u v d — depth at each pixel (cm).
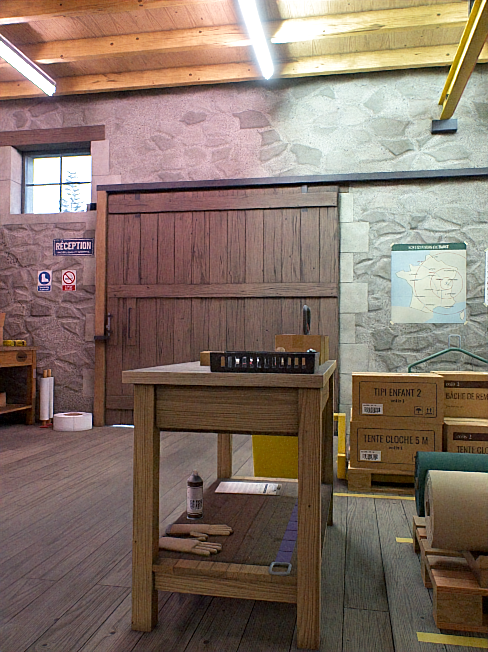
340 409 595.6
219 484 297.2
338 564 249.8
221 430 195.0
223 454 313.0
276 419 187.0
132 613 192.3
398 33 526.3
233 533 223.3
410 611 206.9
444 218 580.4
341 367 596.3
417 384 369.4
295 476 330.9
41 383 626.4
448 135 581.3
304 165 608.0
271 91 616.2
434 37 532.8
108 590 222.2
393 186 590.4
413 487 374.4
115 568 243.5
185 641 185.1
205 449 509.0
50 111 664.3
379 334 590.1
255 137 618.5
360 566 247.8
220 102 626.5
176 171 634.3
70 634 188.9
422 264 583.3
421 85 587.3
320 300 596.5
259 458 334.4
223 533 219.7
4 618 199.4
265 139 616.4
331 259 595.3
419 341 582.6
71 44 542.1
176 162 634.5
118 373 636.4
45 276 660.9
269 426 187.4
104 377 638.1
